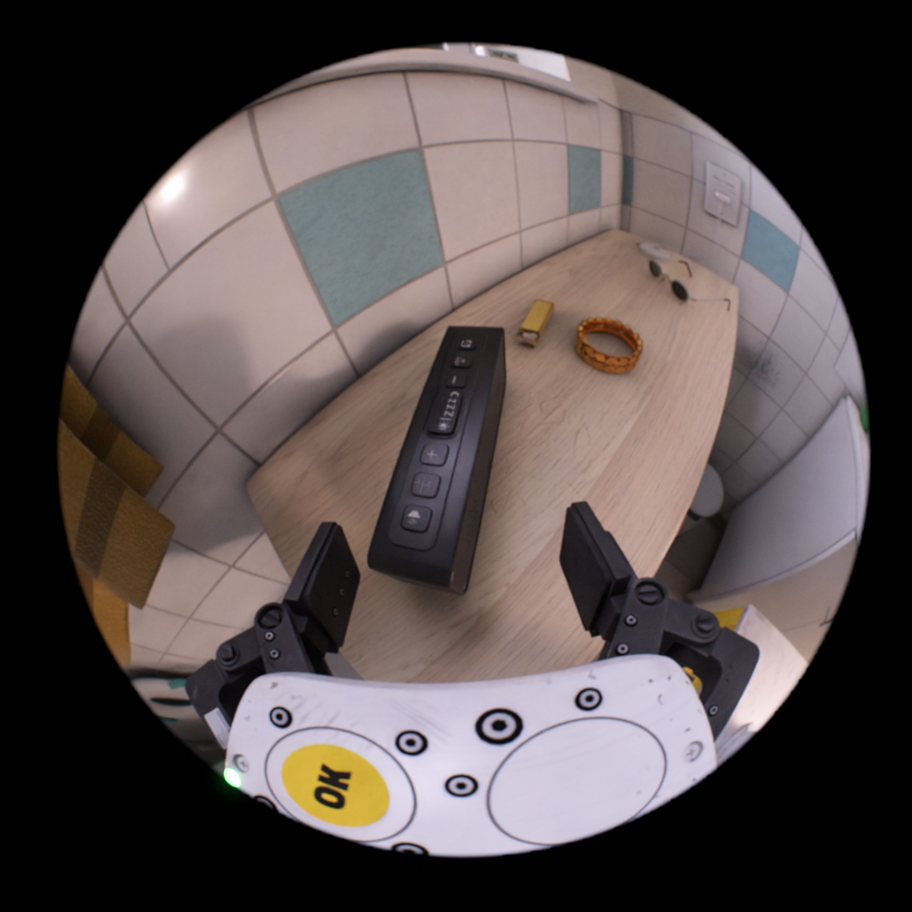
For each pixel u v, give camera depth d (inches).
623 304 12.98
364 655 6.60
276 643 2.19
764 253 10.53
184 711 8.25
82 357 2.08
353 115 4.37
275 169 4.49
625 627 2.21
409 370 11.90
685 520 30.36
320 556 3.40
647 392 9.89
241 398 8.73
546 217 14.34
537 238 15.10
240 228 5.18
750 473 26.43
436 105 5.51
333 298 9.41
